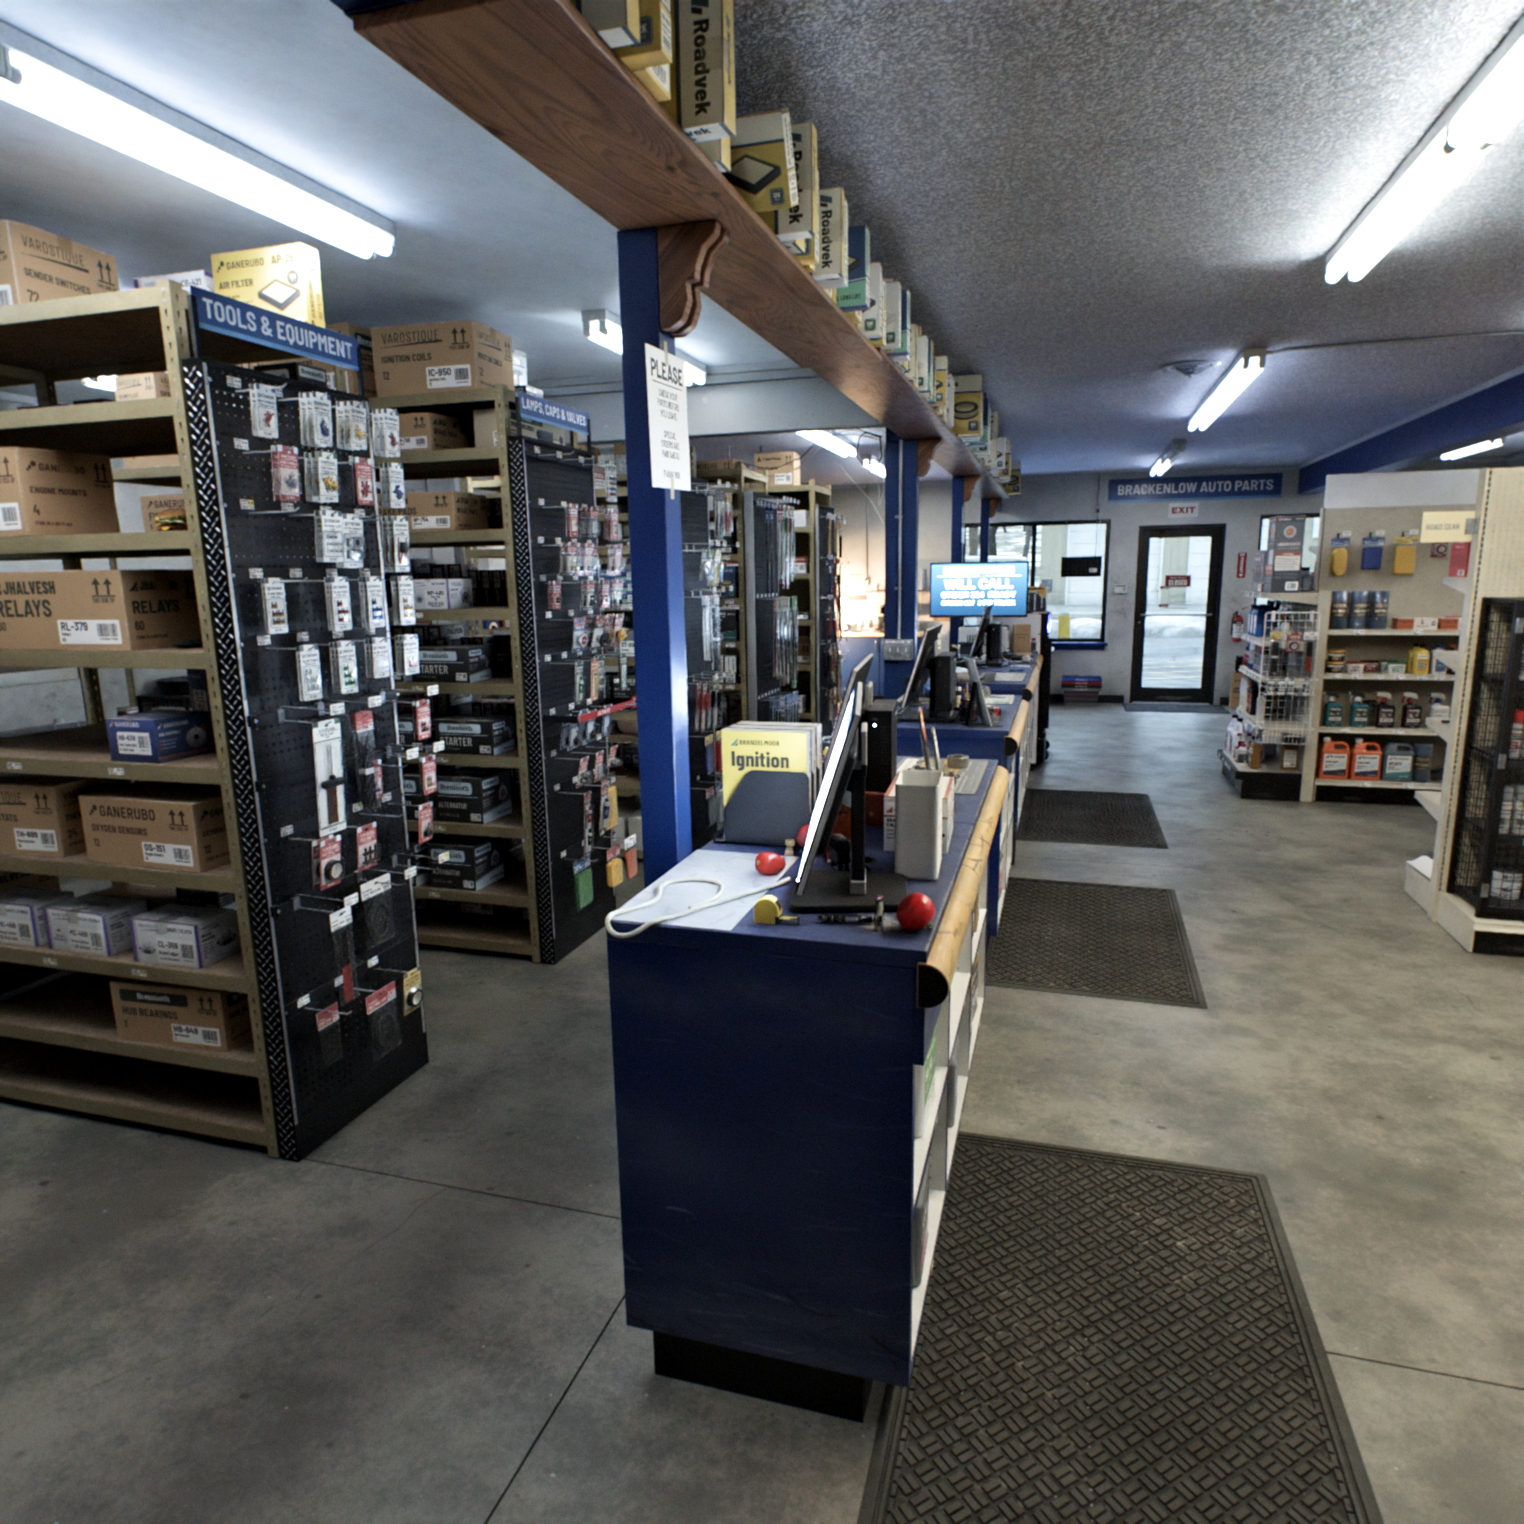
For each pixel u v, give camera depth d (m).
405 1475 1.848
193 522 2.520
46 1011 3.185
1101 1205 2.586
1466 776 4.429
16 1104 3.195
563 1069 3.360
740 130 1.907
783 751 2.335
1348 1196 2.618
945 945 1.816
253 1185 2.743
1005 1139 2.893
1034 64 2.194
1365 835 6.091
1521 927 4.138
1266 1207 2.570
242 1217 2.606
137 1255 2.465
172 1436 1.940
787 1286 1.932
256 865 2.674
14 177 2.712
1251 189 2.944
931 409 4.477
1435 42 2.129
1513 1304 2.228
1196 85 2.302
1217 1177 2.698
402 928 3.258
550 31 1.279
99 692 3.527
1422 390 6.428
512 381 4.170
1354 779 6.889
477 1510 1.776
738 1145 1.902
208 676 2.601
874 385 3.853
